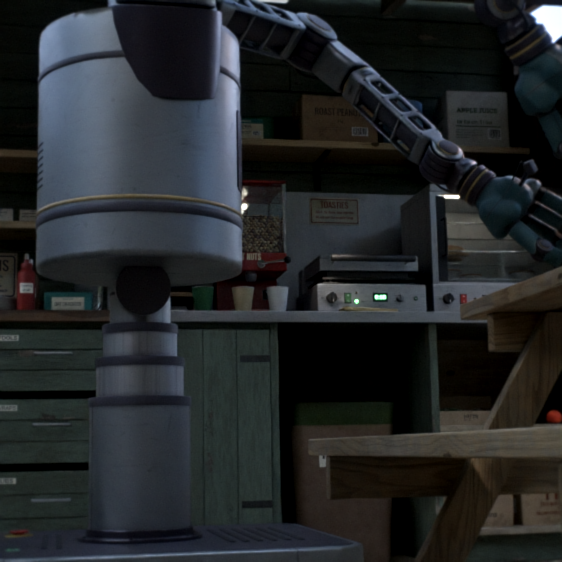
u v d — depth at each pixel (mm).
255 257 4024
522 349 2332
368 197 4671
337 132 4459
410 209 4382
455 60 4860
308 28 2420
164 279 1779
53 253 1724
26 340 3649
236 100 1849
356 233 4636
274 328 3833
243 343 3785
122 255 1676
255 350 3790
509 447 1272
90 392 3992
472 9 4916
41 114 1806
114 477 1714
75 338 3681
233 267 1809
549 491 2294
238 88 1870
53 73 1775
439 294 4094
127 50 1716
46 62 1799
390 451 1752
